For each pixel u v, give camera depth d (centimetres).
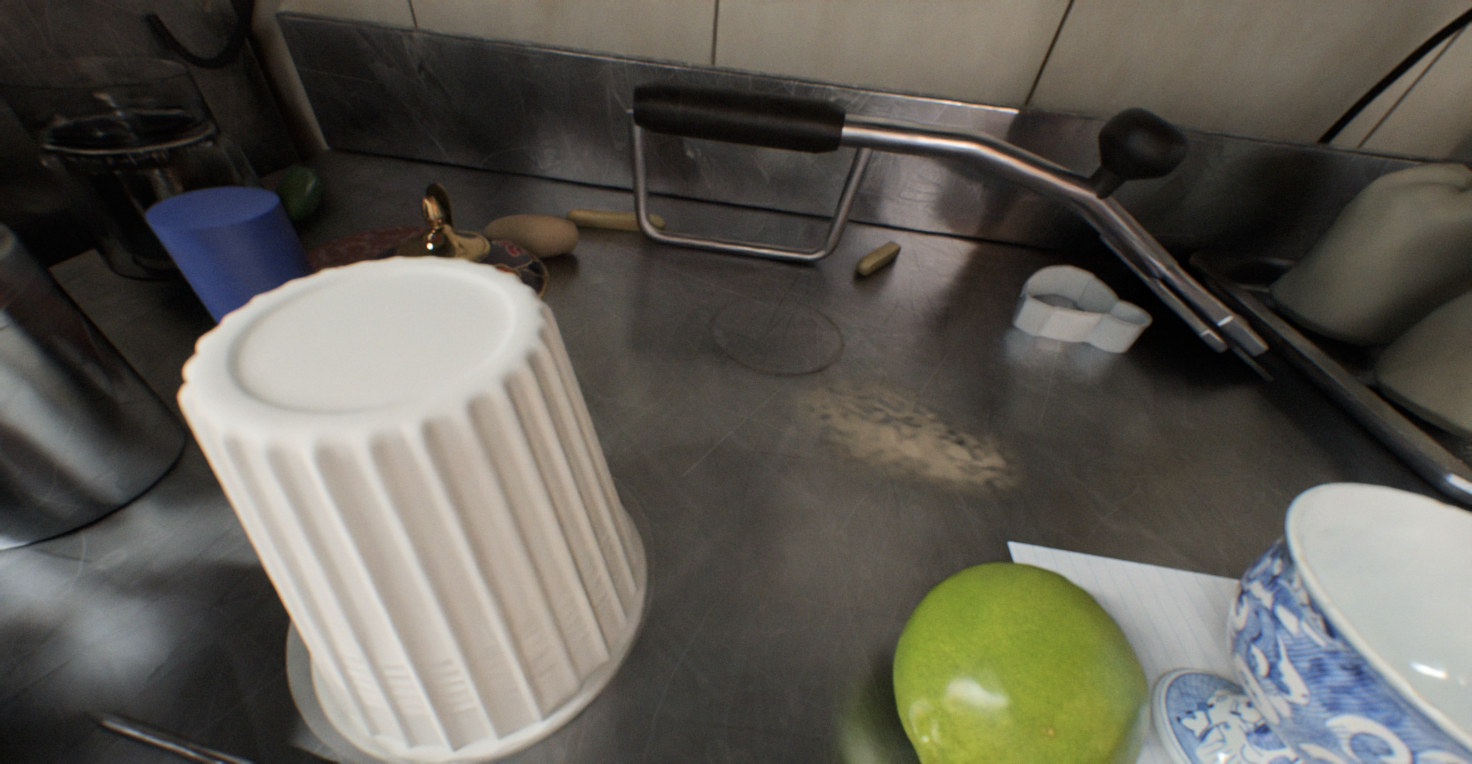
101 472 17.8
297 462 8.3
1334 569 14.1
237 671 15.1
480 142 43.8
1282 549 12.3
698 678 16.0
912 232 43.4
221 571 17.2
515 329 10.6
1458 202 29.4
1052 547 20.9
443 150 44.7
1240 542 21.9
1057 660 11.8
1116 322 31.0
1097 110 39.7
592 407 24.6
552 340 11.3
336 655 11.7
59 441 16.6
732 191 43.6
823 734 15.2
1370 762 10.3
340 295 11.2
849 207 34.2
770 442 23.9
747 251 37.1
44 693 14.3
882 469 23.2
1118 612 18.9
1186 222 40.2
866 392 27.2
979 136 30.4
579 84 39.8
